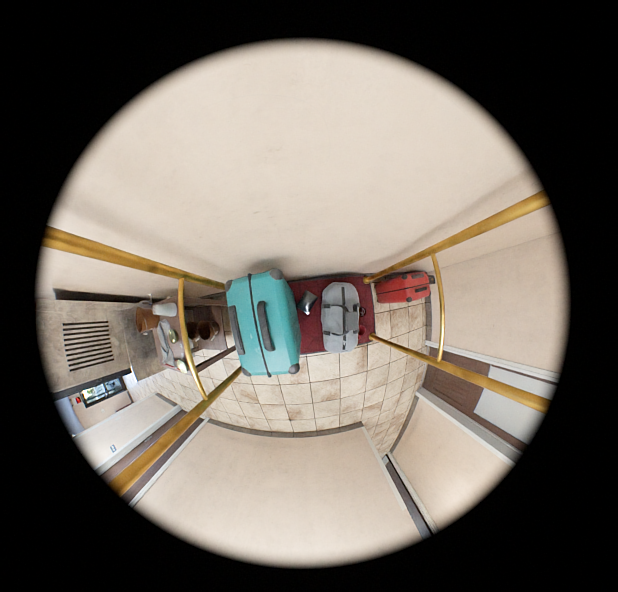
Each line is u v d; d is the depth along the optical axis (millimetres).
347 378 1218
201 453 459
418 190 134
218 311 1003
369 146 75
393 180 136
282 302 436
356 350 1230
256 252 493
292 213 287
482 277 333
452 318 757
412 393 1189
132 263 101
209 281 463
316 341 990
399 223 302
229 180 132
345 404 1203
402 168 96
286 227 353
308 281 1006
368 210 267
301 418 1199
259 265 654
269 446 885
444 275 835
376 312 1242
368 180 157
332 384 1218
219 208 197
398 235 388
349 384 1215
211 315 1002
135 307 402
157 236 162
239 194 178
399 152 65
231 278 780
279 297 434
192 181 94
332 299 775
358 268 942
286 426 1192
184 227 198
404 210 228
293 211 279
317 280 1006
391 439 1135
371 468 382
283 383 1221
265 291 432
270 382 1222
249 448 794
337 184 184
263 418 1199
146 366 399
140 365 345
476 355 362
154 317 441
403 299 782
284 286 459
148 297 577
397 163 90
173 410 967
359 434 942
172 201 106
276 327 428
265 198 213
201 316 1002
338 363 1228
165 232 170
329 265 818
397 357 1220
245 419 1197
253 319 429
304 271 906
